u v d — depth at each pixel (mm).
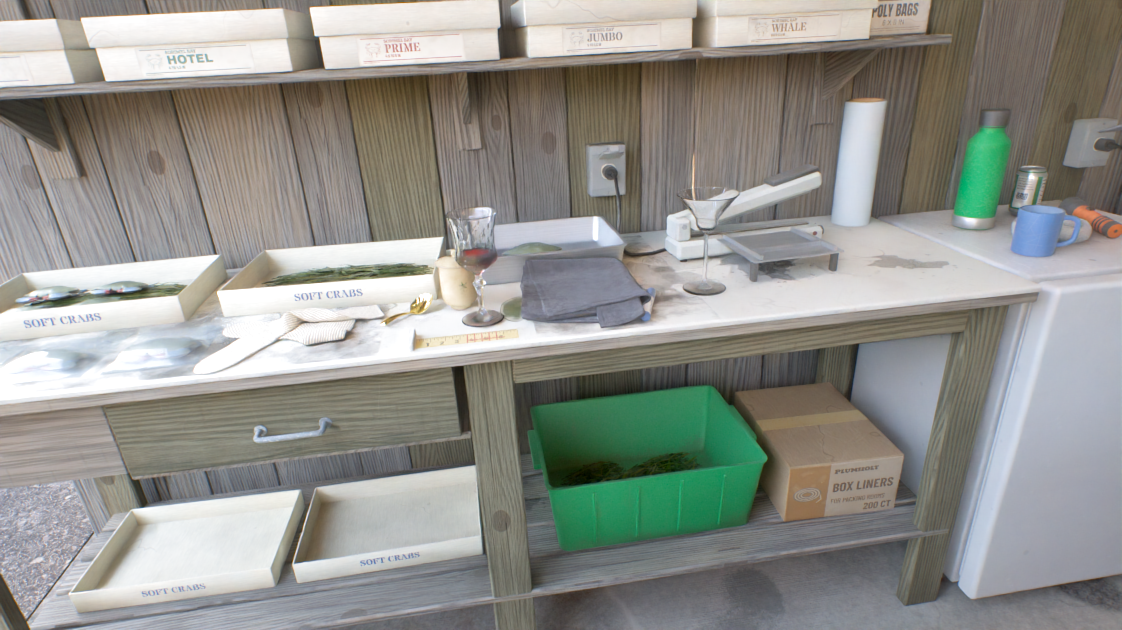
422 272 1421
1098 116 1774
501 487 1268
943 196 1794
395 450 1853
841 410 1691
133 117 1422
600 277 1279
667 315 1165
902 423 1735
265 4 1375
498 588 1370
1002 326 1296
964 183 1565
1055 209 1384
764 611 1599
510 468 1254
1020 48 1660
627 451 1791
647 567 1433
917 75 1649
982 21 1618
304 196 1548
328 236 1586
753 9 1271
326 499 1688
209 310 1306
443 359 1086
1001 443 1399
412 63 1223
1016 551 1501
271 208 1541
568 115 1559
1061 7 1634
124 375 1049
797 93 1620
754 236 1427
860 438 1571
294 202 1544
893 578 1675
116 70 1157
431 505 1660
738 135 1640
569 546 1478
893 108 1674
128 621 1366
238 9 1372
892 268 1333
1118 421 1385
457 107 1494
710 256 1465
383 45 1203
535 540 1529
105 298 1290
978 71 1668
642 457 1800
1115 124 1732
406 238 1617
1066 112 1750
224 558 1520
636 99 1567
